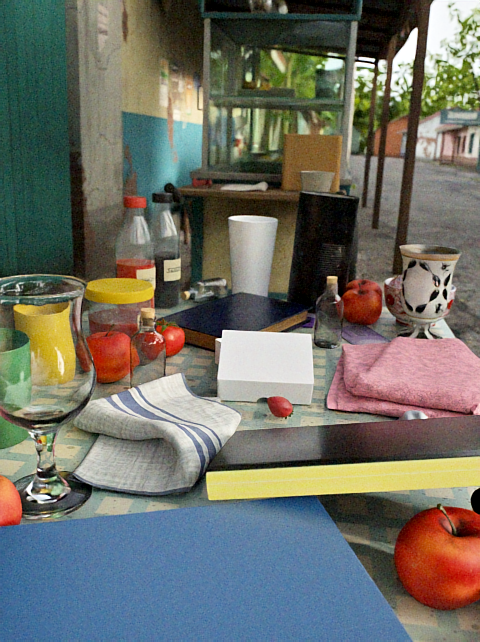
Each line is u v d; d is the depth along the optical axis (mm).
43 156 3743
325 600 326
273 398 650
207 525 386
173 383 693
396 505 512
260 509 405
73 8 3884
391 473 407
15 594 321
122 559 352
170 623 306
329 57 10220
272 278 2596
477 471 400
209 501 507
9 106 3306
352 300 1002
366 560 442
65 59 3915
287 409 648
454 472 402
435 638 372
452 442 440
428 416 656
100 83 4359
